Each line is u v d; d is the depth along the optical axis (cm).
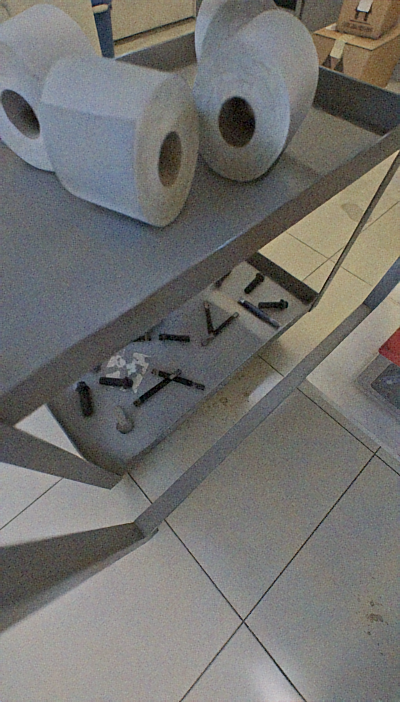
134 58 43.6
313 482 62.9
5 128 32.4
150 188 25.2
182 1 189.1
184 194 30.8
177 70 48.5
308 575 55.4
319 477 63.4
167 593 54.2
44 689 48.4
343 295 86.7
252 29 25.7
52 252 28.9
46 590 14.6
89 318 25.2
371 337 55.5
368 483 62.9
